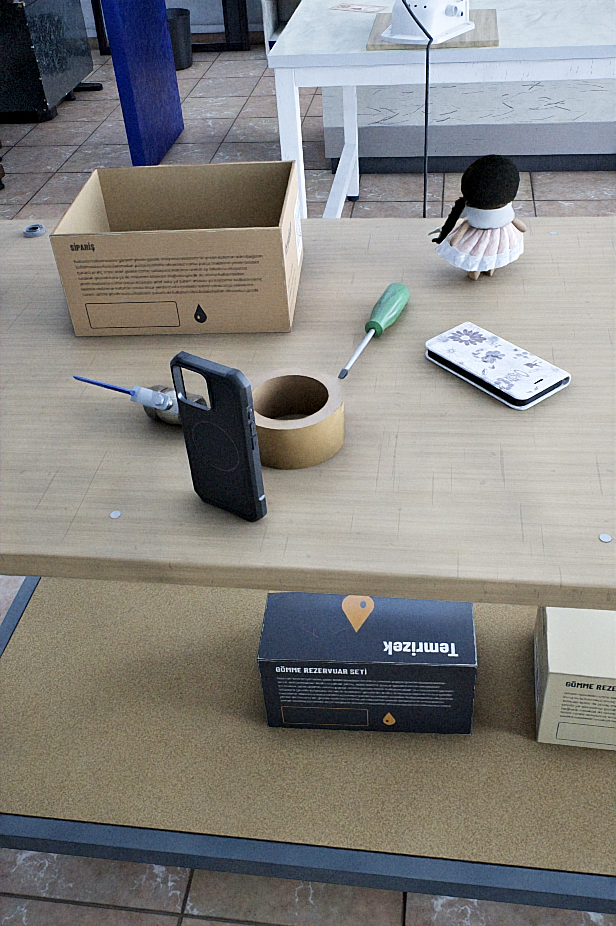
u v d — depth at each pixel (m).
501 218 1.037
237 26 5.152
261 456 0.840
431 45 1.878
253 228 0.958
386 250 1.185
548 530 0.753
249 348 1.014
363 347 0.970
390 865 1.145
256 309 1.020
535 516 0.767
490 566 0.725
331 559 0.743
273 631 1.254
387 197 3.411
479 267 1.068
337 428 0.840
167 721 1.338
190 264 0.989
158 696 1.374
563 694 1.191
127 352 1.025
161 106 3.854
